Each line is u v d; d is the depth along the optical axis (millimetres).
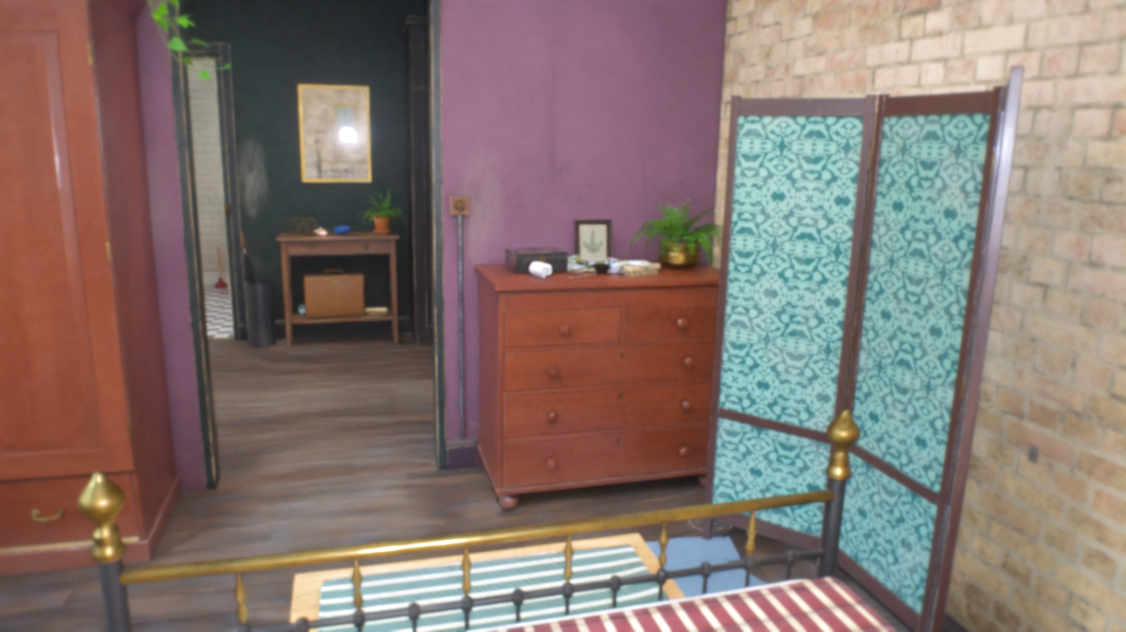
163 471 3057
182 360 3192
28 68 2311
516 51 3295
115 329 2543
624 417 3254
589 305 3099
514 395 3094
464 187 3361
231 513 3134
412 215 5564
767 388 2762
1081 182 1823
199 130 7532
